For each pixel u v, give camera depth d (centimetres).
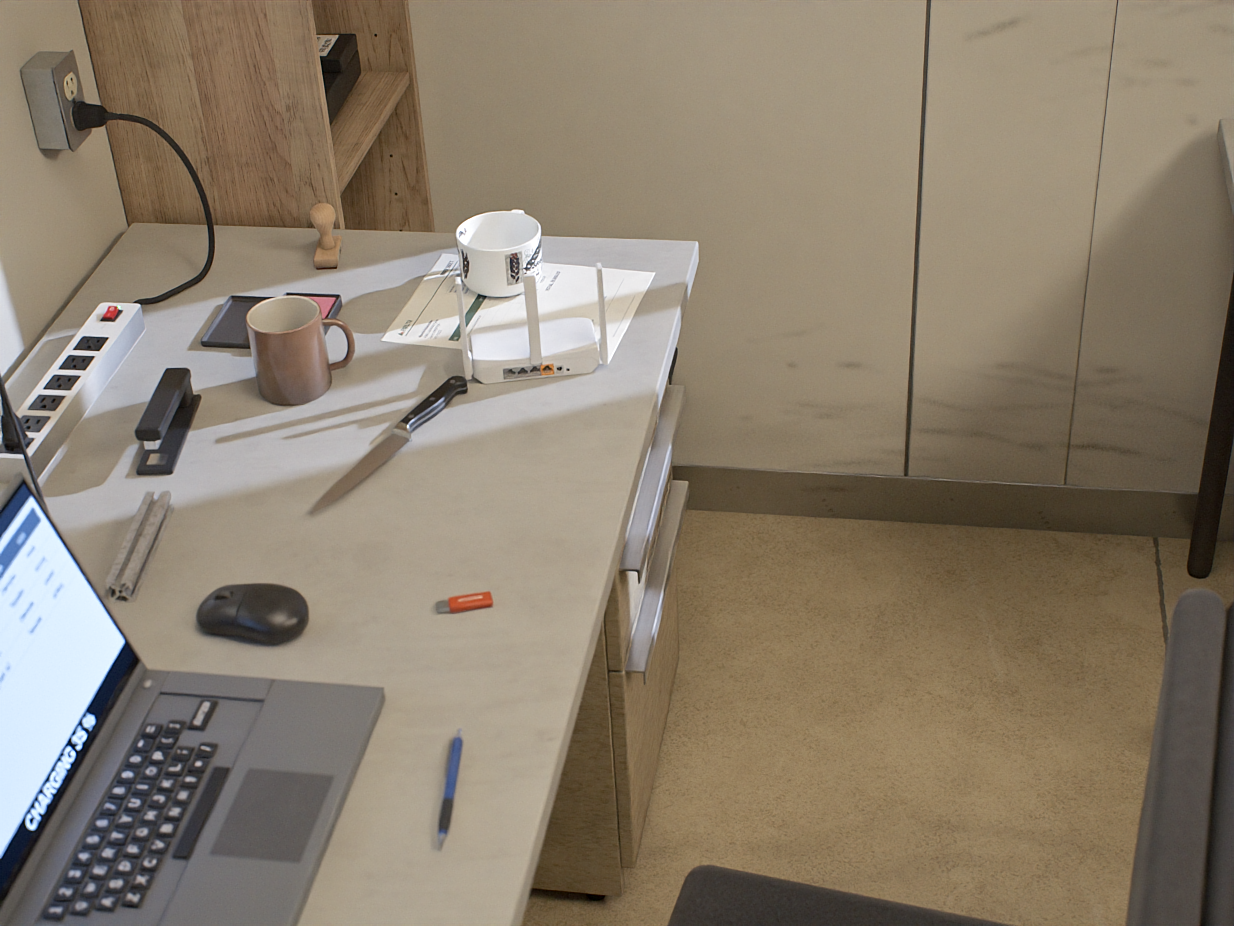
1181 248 273.7
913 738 268.4
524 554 185.1
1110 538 303.4
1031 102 264.9
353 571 184.5
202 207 249.4
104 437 207.0
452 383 208.8
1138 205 271.0
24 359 226.8
